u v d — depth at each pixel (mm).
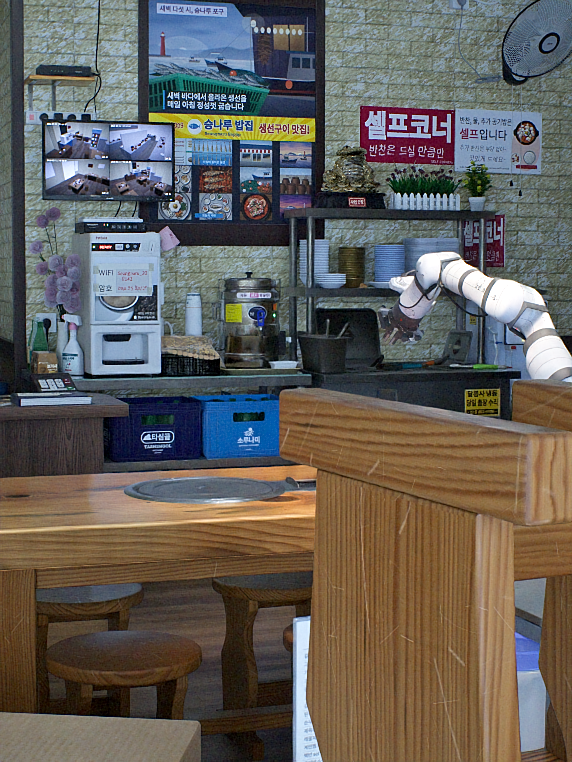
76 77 5974
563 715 1051
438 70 6677
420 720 851
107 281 5666
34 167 6137
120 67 6217
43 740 2129
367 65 6565
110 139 6027
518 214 6860
